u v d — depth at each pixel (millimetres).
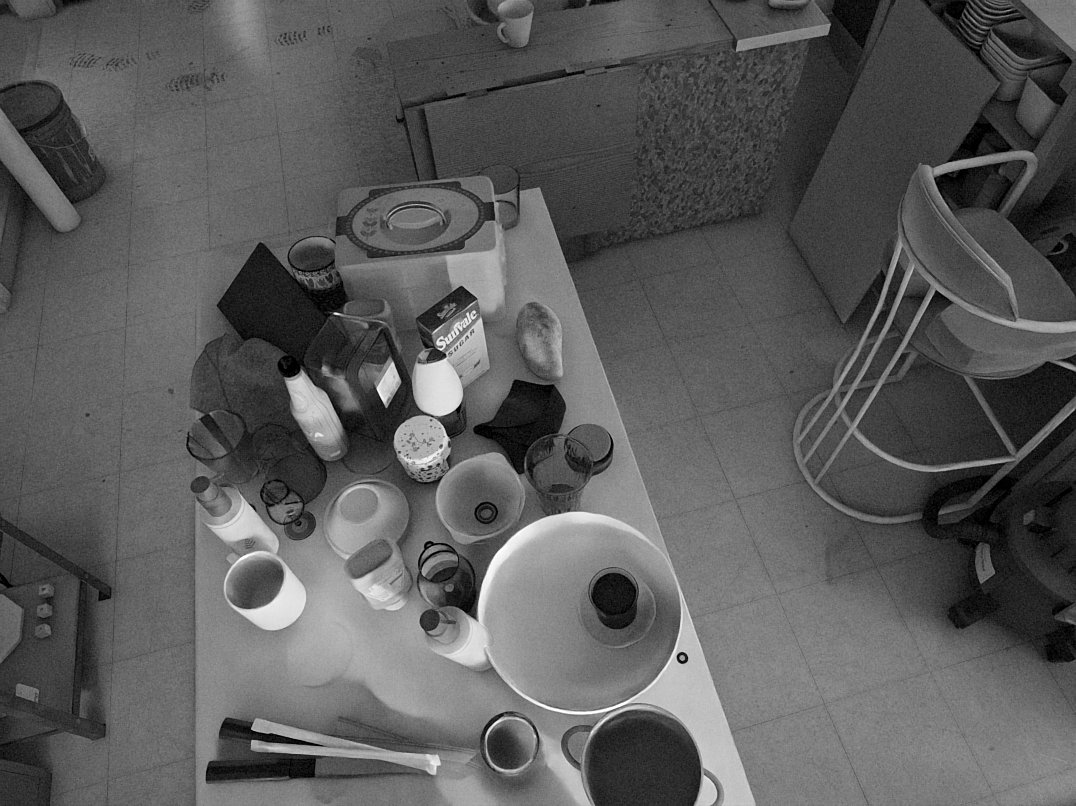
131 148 3221
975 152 2178
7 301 2755
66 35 3687
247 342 1226
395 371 1122
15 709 1653
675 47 2192
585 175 2421
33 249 2919
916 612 2088
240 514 973
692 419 2435
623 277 2761
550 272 1362
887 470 2320
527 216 1439
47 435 2469
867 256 2436
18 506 2334
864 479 2306
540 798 915
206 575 1077
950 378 2491
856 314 2642
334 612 1044
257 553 992
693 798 852
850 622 2078
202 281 1374
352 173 3097
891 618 2081
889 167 2271
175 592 2175
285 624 1019
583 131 2282
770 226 2876
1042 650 2024
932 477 2303
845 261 2549
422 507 1124
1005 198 1921
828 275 2654
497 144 2240
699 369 2537
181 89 3429
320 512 1124
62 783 1915
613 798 899
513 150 2272
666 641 965
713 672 2018
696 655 1000
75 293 2793
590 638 1004
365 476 1154
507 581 1025
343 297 1315
